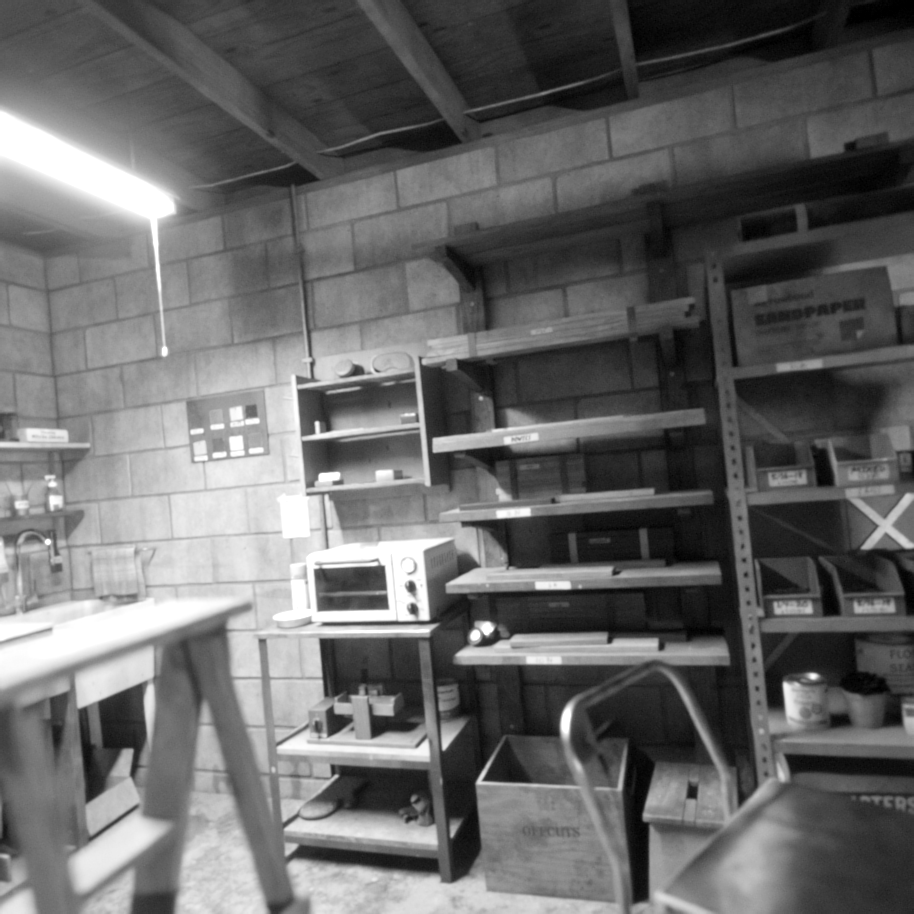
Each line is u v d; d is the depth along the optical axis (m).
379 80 2.362
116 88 2.267
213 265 2.942
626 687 2.393
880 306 1.766
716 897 0.996
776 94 2.219
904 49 2.101
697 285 2.303
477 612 2.569
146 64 2.157
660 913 1.013
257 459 2.879
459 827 2.272
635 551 2.258
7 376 3.022
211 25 2.006
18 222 3.218
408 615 2.252
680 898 1.001
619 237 2.319
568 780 2.388
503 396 2.527
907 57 2.099
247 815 0.877
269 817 0.880
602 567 2.145
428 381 2.470
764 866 1.058
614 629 2.284
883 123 2.122
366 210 2.702
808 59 2.192
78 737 2.406
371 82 2.369
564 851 2.026
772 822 1.179
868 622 1.740
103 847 0.898
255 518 2.885
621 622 2.280
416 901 2.081
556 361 2.462
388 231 2.673
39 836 0.620
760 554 2.249
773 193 2.046
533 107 2.632
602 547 2.295
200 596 2.981
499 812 2.083
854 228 1.742
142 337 3.070
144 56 2.118
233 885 2.257
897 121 2.110
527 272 2.493
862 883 0.997
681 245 2.319
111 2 1.733
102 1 1.705
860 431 2.150
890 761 1.852
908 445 2.108
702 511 2.306
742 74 2.256
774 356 1.867
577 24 2.159
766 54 2.368
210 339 2.950
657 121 2.340
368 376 2.470
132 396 3.092
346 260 2.733
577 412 2.444
